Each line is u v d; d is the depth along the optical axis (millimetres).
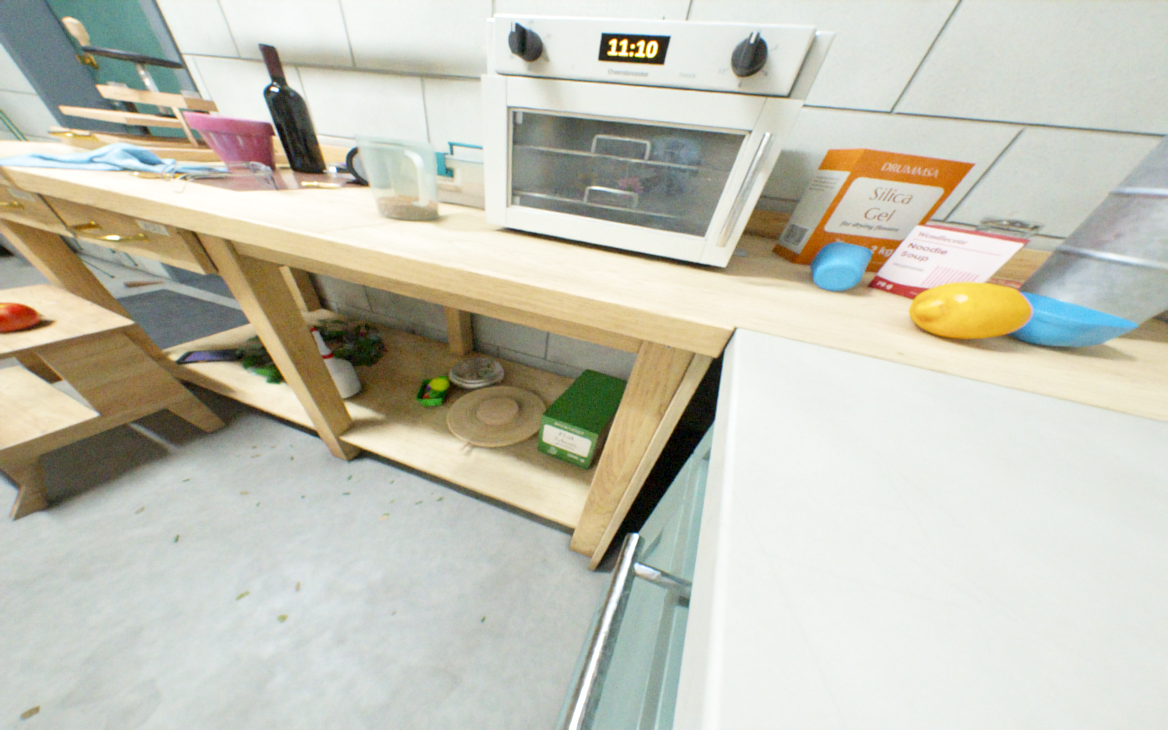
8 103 1438
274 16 875
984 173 631
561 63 384
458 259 399
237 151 778
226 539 789
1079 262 407
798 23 595
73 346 738
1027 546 145
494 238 505
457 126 891
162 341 1400
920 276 454
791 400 221
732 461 169
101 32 1251
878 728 91
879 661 104
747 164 383
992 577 131
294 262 541
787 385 237
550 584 782
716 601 114
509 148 461
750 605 113
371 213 558
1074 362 333
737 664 99
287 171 862
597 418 865
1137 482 189
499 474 882
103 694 565
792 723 90
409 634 677
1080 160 584
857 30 579
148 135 920
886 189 504
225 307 1697
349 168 741
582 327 430
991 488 172
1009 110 577
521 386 1214
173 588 699
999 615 119
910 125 625
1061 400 262
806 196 579
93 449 949
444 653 658
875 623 113
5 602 651
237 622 663
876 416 216
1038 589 129
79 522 785
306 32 873
